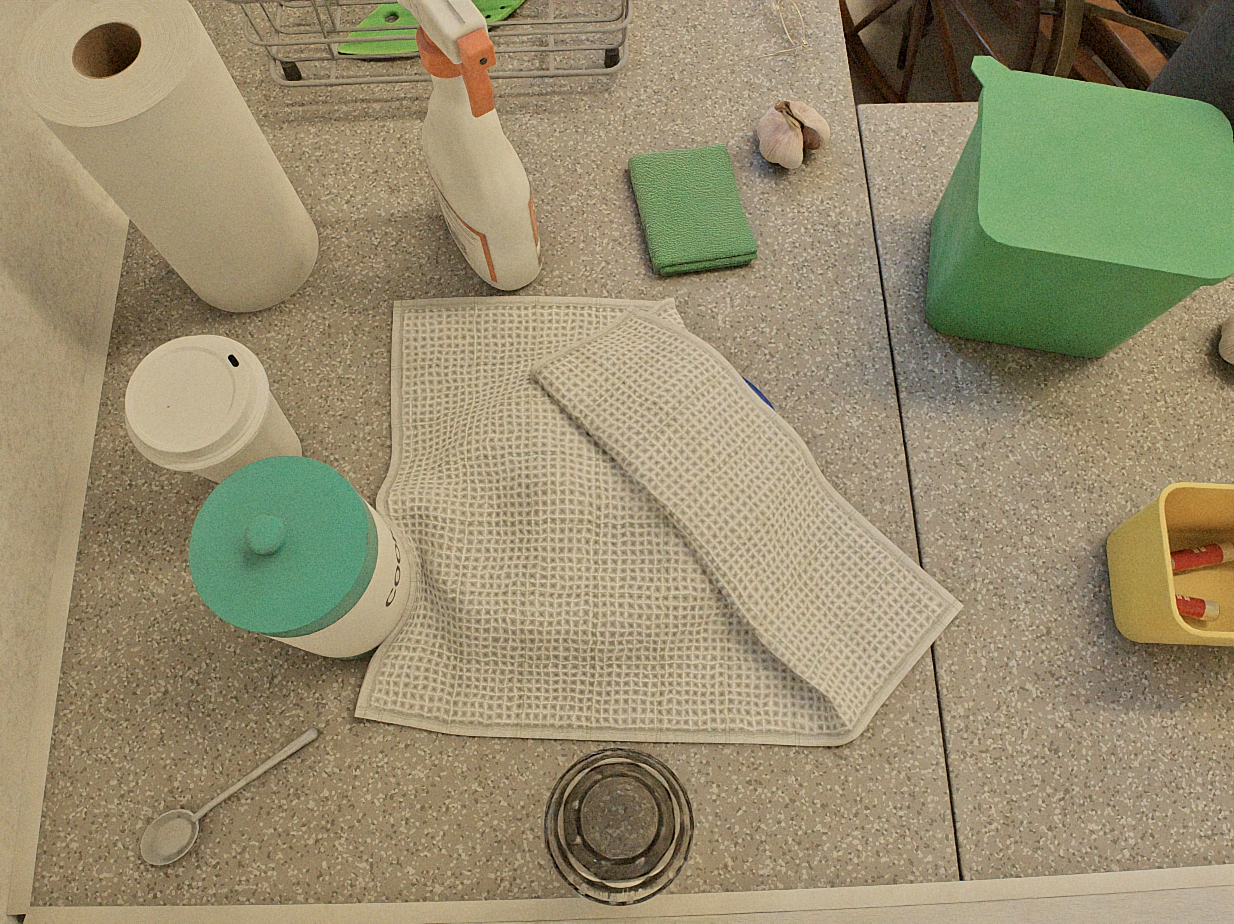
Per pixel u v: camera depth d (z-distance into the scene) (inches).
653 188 29.23
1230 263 22.44
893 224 29.59
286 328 28.53
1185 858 23.54
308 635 20.78
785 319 28.53
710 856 23.68
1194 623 25.39
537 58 31.76
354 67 31.71
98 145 20.78
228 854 23.73
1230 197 23.05
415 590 24.70
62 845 23.79
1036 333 27.05
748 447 25.72
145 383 22.53
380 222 29.71
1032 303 25.43
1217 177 23.24
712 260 28.65
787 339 28.31
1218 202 23.00
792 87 31.32
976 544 26.25
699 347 26.61
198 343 22.79
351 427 27.48
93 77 20.59
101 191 29.03
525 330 28.34
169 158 21.73
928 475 26.91
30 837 23.78
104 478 27.02
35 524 25.17
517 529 25.14
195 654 25.38
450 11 19.11
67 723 24.79
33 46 20.88
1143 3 56.13
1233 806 23.93
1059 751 24.43
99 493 26.87
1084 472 26.91
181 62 20.67
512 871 23.59
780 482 25.66
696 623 24.92
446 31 18.94
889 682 24.95
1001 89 24.11
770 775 24.31
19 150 24.83
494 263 27.12
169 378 22.56
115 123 20.18
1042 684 24.99
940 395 27.70
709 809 24.05
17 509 24.40
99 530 26.52
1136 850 23.62
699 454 25.01
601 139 30.67
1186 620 25.42
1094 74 58.14
